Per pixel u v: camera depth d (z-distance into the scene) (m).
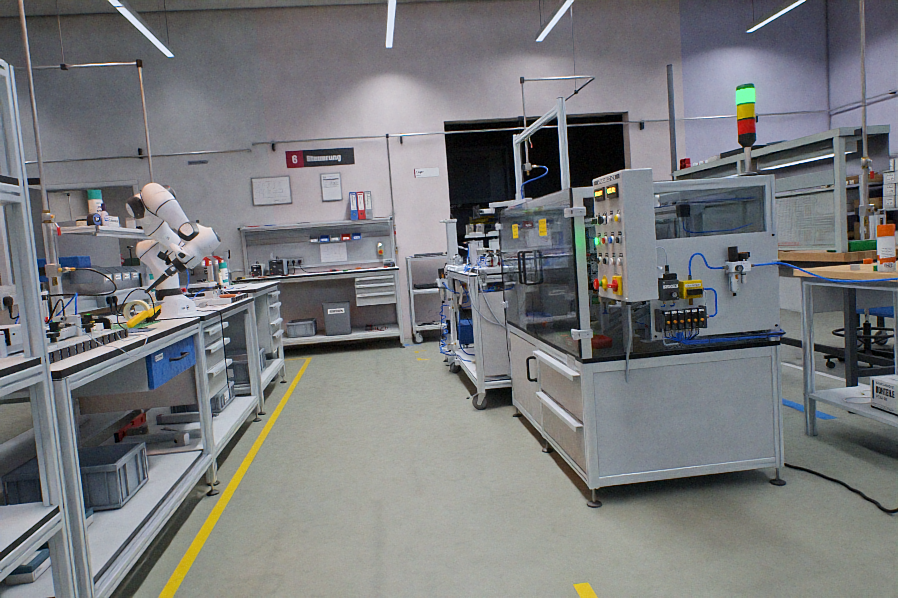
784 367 4.942
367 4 7.727
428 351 6.961
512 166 14.284
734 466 2.726
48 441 1.648
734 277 2.607
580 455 2.762
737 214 4.622
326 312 7.246
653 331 2.635
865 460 2.950
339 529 2.631
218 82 7.606
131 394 3.232
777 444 2.734
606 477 2.662
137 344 2.281
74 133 7.475
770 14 7.434
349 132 7.808
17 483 2.386
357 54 7.755
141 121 7.544
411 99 7.860
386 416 4.367
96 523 2.306
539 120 4.728
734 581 2.031
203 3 7.349
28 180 3.013
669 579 2.071
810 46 8.360
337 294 7.928
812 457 3.036
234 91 7.633
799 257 3.955
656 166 8.250
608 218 2.331
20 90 7.381
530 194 14.371
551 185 14.408
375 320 8.000
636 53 8.120
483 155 12.497
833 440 3.246
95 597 1.823
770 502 2.583
